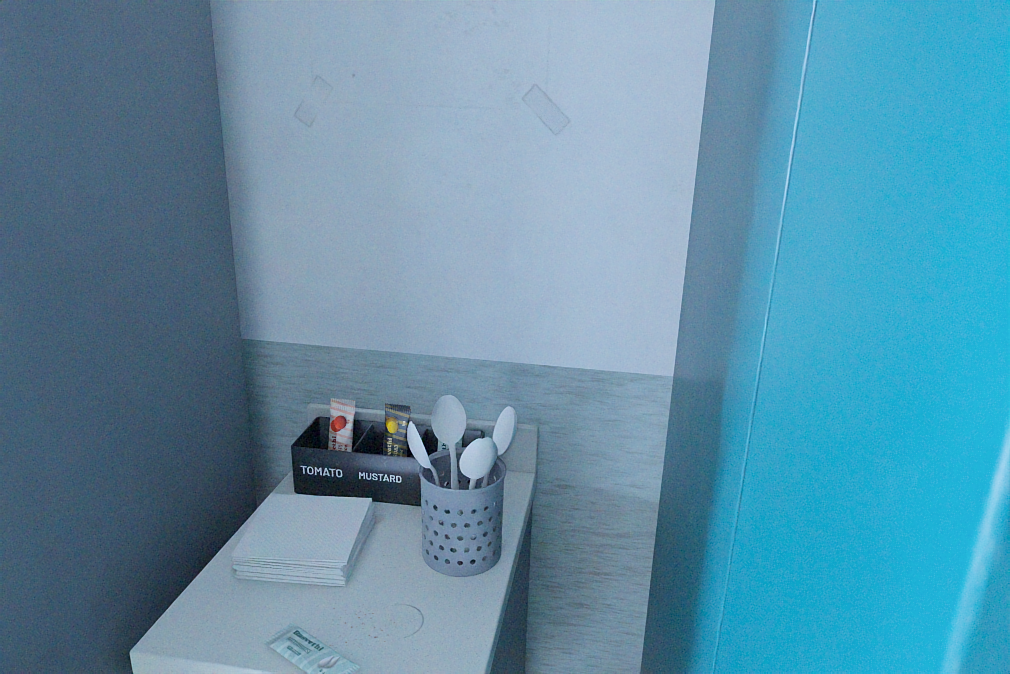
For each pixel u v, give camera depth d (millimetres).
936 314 178
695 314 722
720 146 632
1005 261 148
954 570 158
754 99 473
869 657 202
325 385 1066
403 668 691
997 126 156
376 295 1009
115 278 718
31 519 637
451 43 888
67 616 690
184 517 871
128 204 728
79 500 693
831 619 237
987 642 155
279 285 1027
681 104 868
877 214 225
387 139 938
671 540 775
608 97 879
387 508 946
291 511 871
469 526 798
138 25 721
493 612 767
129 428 757
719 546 466
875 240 225
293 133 955
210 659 694
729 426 466
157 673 703
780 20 407
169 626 734
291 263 1014
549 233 943
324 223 988
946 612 160
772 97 412
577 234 937
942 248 177
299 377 1069
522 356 1002
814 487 268
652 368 978
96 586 727
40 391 635
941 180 181
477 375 1022
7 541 613
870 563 207
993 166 156
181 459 855
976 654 156
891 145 218
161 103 766
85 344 684
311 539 819
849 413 236
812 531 266
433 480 861
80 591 705
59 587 677
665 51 853
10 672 627
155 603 827
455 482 856
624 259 938
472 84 900
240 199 996
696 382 666
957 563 157
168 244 797
